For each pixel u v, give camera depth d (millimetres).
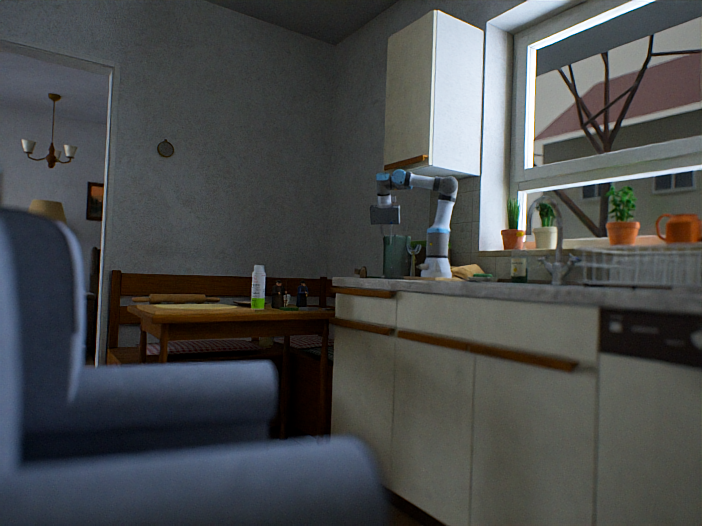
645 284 1278
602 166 1991
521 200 2219
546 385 1322
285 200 3275
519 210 2362
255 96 3155
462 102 2238
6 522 461
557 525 1277
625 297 1138
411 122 2235
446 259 1997
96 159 5619
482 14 2338
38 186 5304
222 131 3032
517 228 2228
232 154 3068
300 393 2665
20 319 960
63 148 5435
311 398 2561
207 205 2979
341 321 2134
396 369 1857
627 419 1141
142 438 1100
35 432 971
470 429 1538
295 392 2714
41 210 4977
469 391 1549
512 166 2393
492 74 2335
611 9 1990
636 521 1115
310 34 3345
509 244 2200
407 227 2733
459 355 1591
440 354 1664
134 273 2715
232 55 3069
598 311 1211
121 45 2710
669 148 1784
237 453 608
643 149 1860
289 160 3292
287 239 3283
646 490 1100
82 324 1062
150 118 2795
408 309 1814
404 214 2760
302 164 3347
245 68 3117
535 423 1345
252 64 3143
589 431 1216
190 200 2922
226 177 3046
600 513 1184
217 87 3015
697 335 1010
